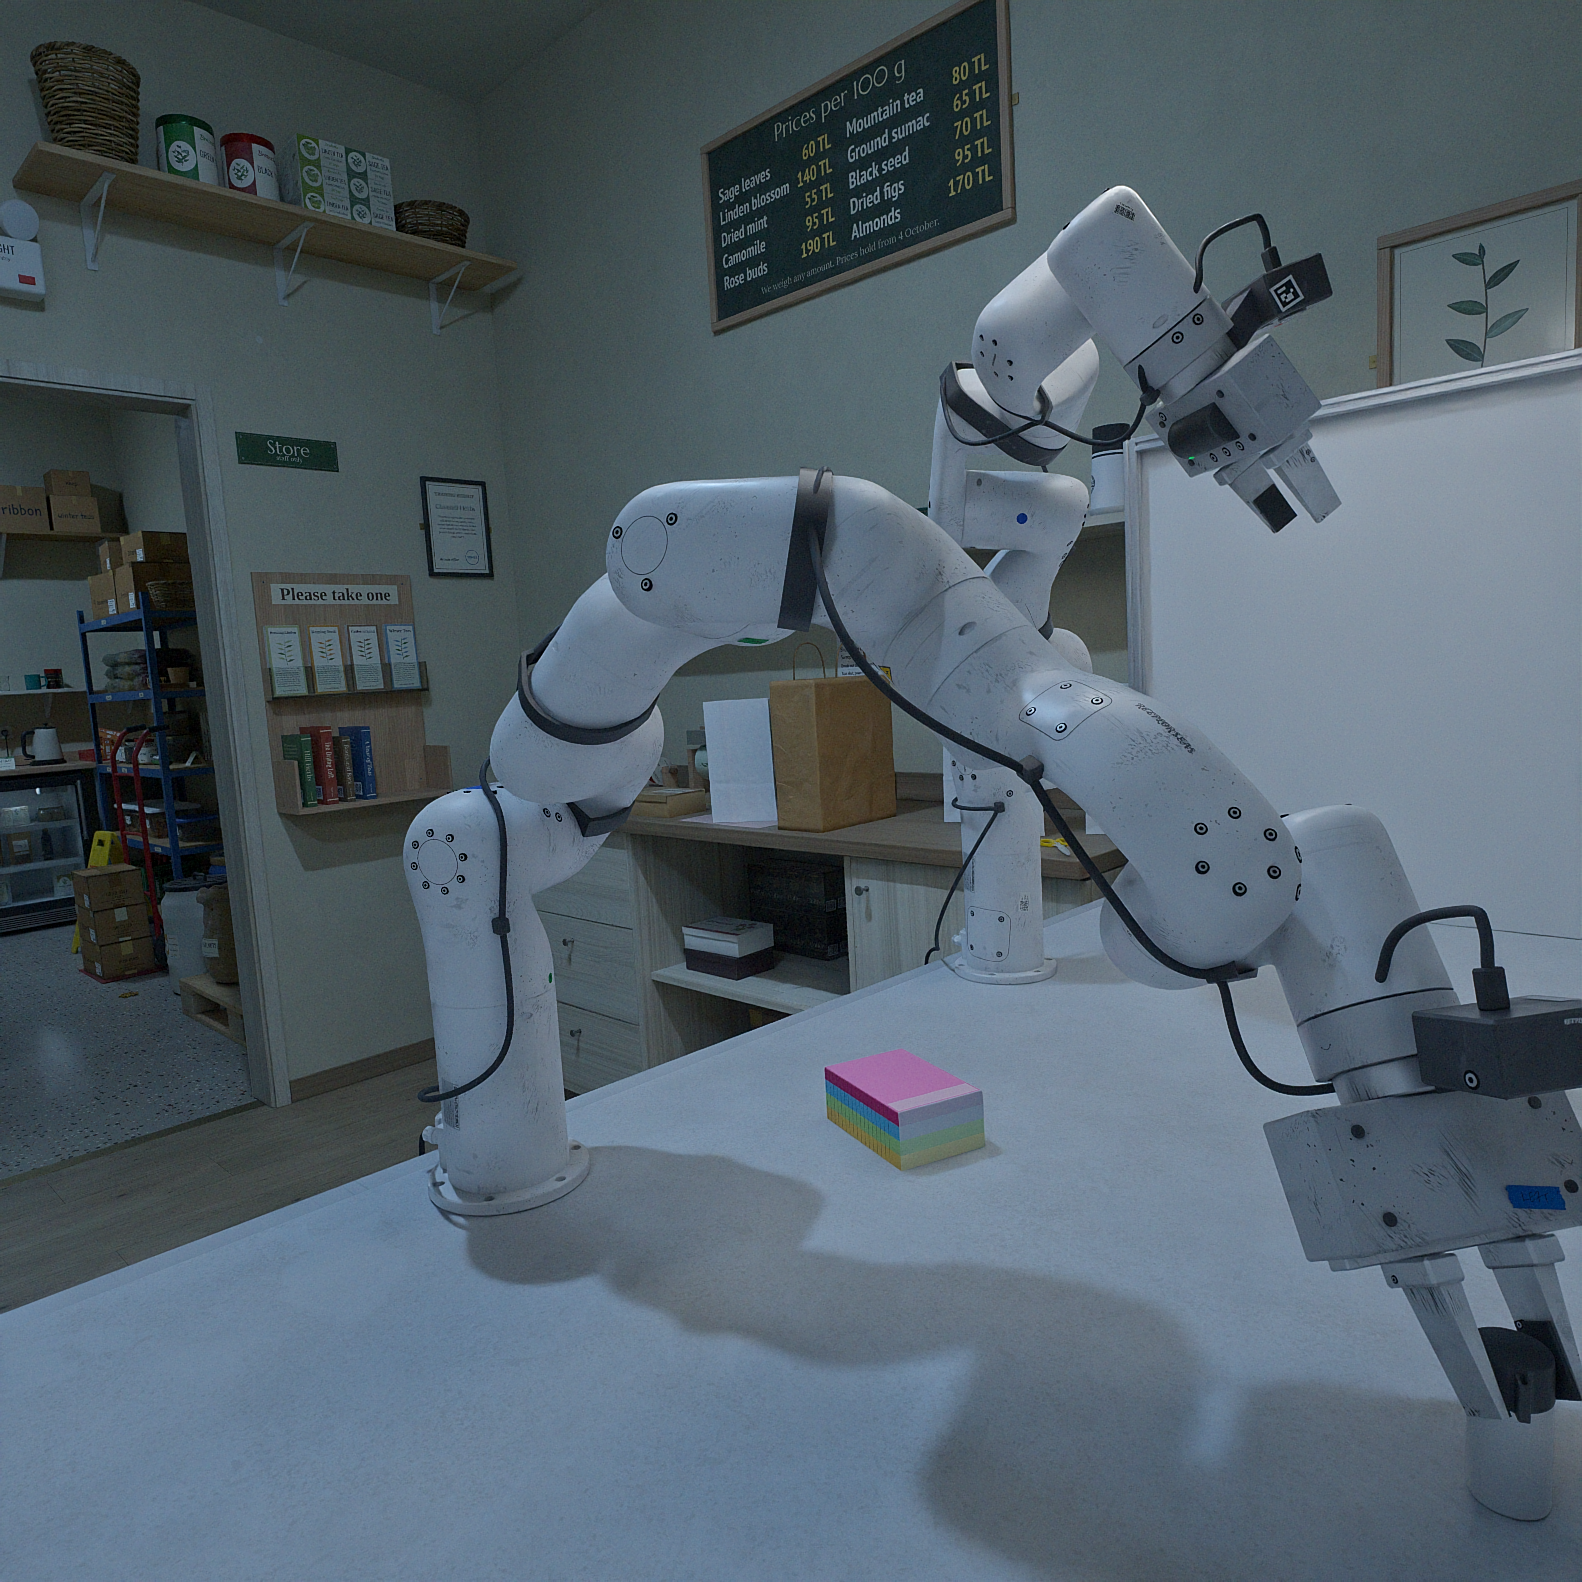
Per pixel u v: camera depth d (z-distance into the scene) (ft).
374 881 11.654
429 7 10.371
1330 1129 1.653
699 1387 1.989
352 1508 1.744
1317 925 1.798
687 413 10.344
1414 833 4.839
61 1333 2.280
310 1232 2.646
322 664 11.041
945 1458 1.777
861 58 8.422
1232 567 5.260
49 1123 10.920
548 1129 2.774
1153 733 1.754
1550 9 5.548
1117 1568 1.545
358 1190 2.875
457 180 12.035
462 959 2.652
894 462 8.737
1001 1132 2.975
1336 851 1.816
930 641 2.031
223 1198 9.056
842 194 8.742
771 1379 1.999
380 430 11.517
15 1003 15.484
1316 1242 1.665
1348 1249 1.596
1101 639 7.677
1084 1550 1.579
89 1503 1.788
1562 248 5.608
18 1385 2.112
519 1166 2.726
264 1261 2.522
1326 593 4.976
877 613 1.985
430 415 11.911
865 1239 2.465
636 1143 3.041
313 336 10.987
